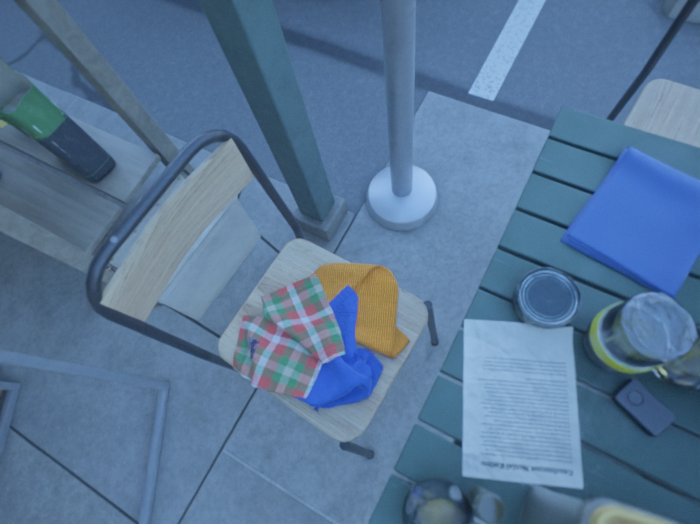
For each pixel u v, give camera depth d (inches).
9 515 52.39
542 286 23.56
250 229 47.16
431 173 61.43
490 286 25.13
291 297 38.33
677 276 23.76
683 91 40.68
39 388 57.60
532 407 22.58
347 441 33.87
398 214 57.60
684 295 23.60
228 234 43.84
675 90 40.83
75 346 59.07
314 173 48.30
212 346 56.61
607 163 26.89
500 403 22.84
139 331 29.45
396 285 37.46
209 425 53.13
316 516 48.19
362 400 34.65
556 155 27.53
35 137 47.99
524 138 61.54
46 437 55.16
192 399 54.51
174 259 30.60
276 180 64.43
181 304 42.80
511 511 21.12
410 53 35.98
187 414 53.94
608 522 12.86
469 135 62.84
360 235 59.47
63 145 50.29
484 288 25.23
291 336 36.57
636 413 21.43
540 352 23.47
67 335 59.80
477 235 57.35
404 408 51.01
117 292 26.65
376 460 49.43
